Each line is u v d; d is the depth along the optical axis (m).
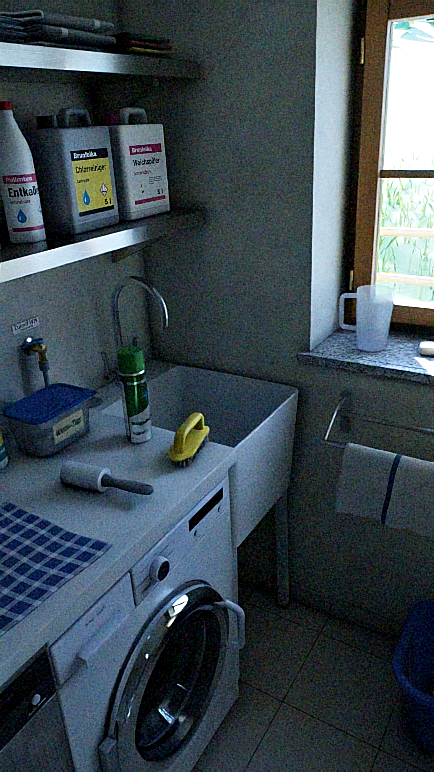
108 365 1.860
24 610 0.957
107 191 1.448
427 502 1.504
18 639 0.904
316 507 1.930
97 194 1.417
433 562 1.771
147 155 1.547
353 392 1.693
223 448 1.409
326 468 1.848
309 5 1.363
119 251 1.756
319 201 1.575
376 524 1.829
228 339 1.856
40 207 1.311
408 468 1.493
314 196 1.540
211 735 1.657
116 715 1.163
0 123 1.223
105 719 1.185
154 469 1.336
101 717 1.156
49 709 1.013
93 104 1.604
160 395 1.924
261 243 1.665
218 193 1.676
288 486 1.870
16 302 1.505
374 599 1.950
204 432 1.412
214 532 1.437
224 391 1.915
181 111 1.639
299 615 2.081
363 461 1.558
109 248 1.378
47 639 0.938
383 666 1.872
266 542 2.115
